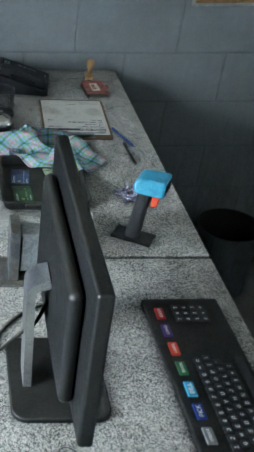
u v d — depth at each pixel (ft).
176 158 10.048
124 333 4.898
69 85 8.725
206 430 4.116
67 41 9.001
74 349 3.513
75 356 3.545
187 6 8.841
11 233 5.093
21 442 4.080
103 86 8.586
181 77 9.360
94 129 7.652
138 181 5.533
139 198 5.667
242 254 9.749
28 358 4.251
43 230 4.333
